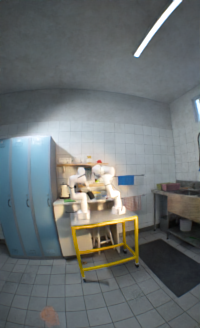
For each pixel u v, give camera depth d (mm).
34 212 1368
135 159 2427
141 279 1136
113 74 1752
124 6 557
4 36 441
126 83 2026
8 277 760
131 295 897
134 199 2299
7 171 1242
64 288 912
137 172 2434
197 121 2164
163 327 468
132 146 2412
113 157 2272
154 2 485
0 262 942
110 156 2253
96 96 2174
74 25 726
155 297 840
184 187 2310
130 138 2402
